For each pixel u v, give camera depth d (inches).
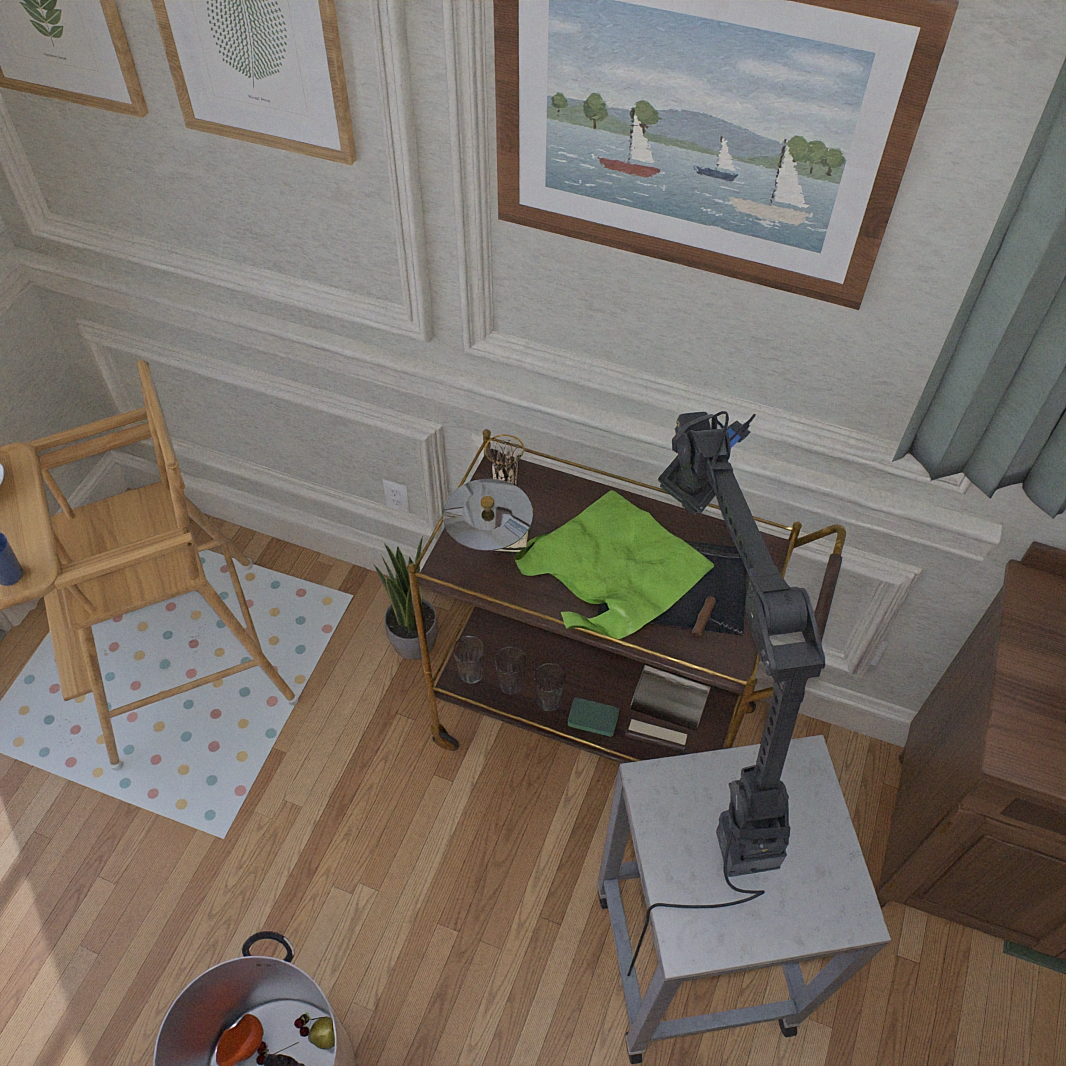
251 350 100.67
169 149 83.72
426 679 98.32
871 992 95.64
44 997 94.67
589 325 81.75
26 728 111.16
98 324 106.89
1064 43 53.19
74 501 122.60
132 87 78.76
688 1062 92.03
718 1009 94.78
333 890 101.21
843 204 64.86
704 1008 94.83
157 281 97.77
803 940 68.74
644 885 71.44
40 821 104.98
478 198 75.21
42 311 108.39
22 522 90.22
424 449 100.44
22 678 114.83
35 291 106.50
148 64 77.54
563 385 88.16
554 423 91.77
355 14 67.82
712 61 60.81
